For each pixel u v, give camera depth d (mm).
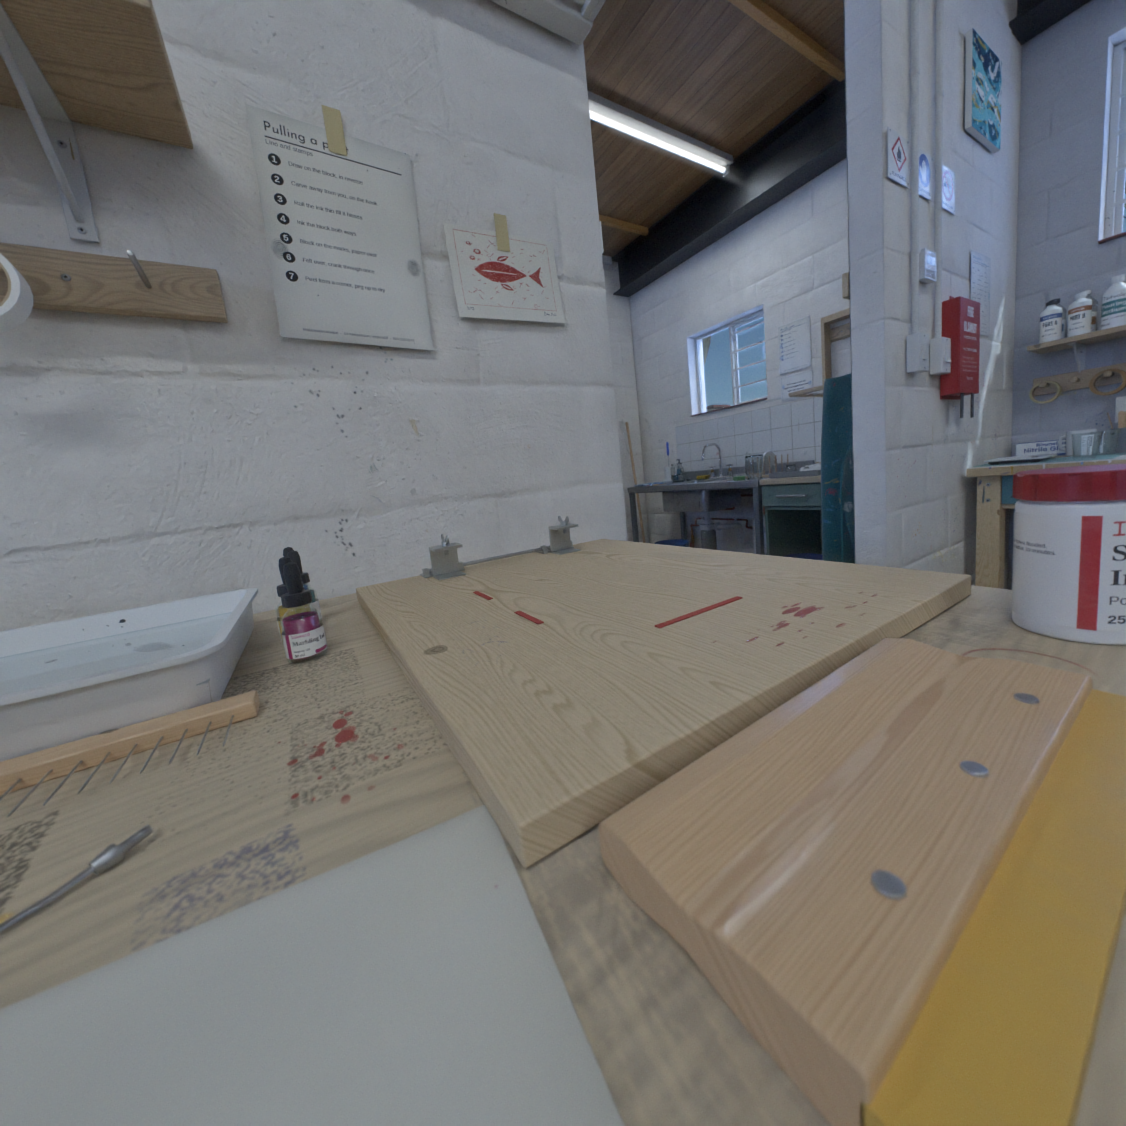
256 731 284
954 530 1731
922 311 1473
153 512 560
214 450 588
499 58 767
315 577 662
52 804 230
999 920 114
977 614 348
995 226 1783
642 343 4007
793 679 245
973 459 1802
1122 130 1726
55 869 186
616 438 949
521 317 803
